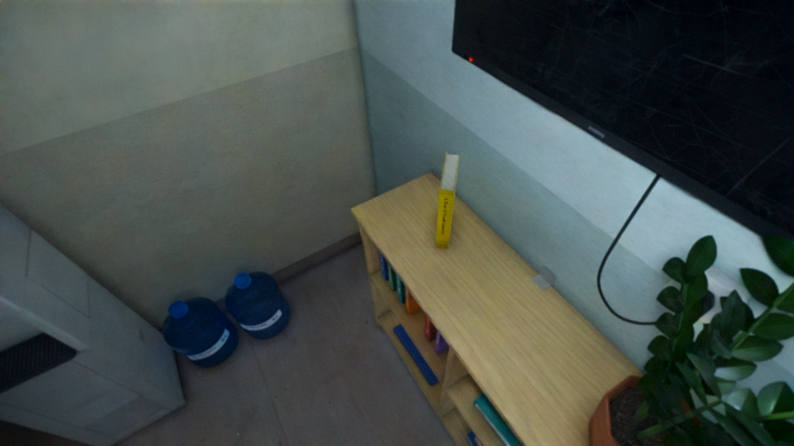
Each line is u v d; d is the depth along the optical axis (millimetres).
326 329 1754
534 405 757
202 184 1339
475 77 852
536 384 783
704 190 461
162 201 1299
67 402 1180
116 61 979
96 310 1224
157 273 1484
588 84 534
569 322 871
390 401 1532
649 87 464
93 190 1154
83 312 1148
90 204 1176
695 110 431
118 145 1110
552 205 813
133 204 1250
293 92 1300
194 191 1340
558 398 763
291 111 1342
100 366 1157
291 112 1345
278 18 1122
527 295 922
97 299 1263
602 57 500
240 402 1555
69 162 1070
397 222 1100
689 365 456
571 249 820
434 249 1029
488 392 777
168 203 1316
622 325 785
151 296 1542
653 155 496
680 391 420
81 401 1211
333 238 1937
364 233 1214
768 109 375
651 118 478
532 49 592
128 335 1352
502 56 653
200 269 1590
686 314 482
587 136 660
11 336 1062
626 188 637
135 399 1359
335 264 1999
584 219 750
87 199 1162
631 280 713
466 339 855
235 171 1377
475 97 883
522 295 923
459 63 880
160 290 1547
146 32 973
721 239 539
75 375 1126
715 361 500
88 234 1234
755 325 451
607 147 635
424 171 1293
